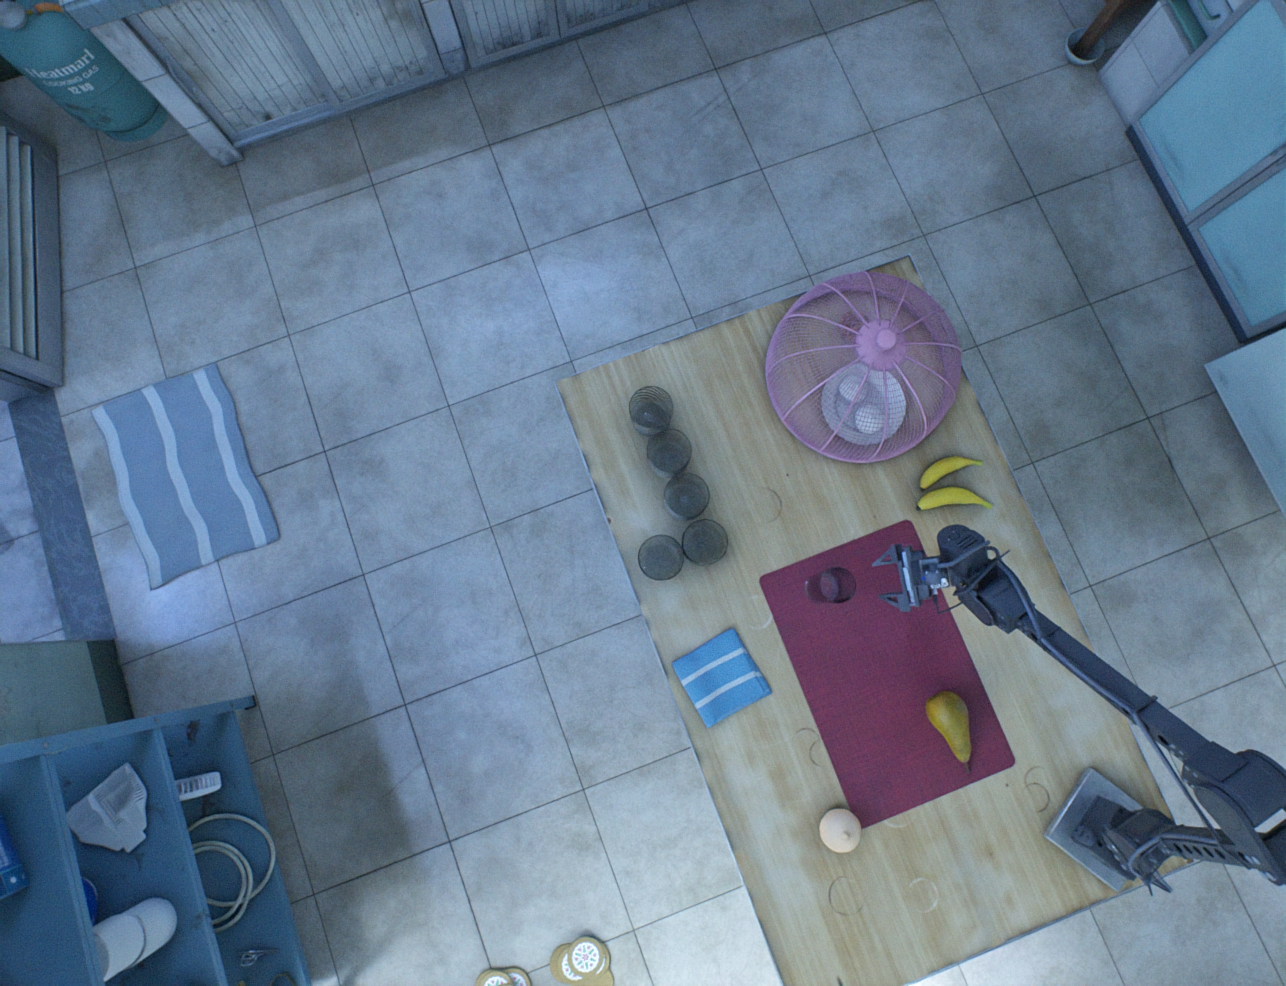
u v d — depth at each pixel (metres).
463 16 2.221
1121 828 1.236
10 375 2.169
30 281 2.242
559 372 2.320
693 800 2.111
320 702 2.153
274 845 2.088
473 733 2.140
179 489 2.251
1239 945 2.050
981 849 1.386
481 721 2.146
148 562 2.209
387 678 2.165
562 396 1.530
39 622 2.190
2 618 2.192
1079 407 2.305
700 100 2.479
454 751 2.132
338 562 2.221
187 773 1.986
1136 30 2.302
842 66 2.502
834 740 1.417
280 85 2.251
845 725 1.422
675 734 2.141
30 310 2.225
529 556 2.226
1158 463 2.276
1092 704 1.430
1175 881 2.077
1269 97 1.952
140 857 1.652
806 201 2.418
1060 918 1.367
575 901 2.066
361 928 2.052
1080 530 2.241
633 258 2.384
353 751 2.131
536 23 2.350
